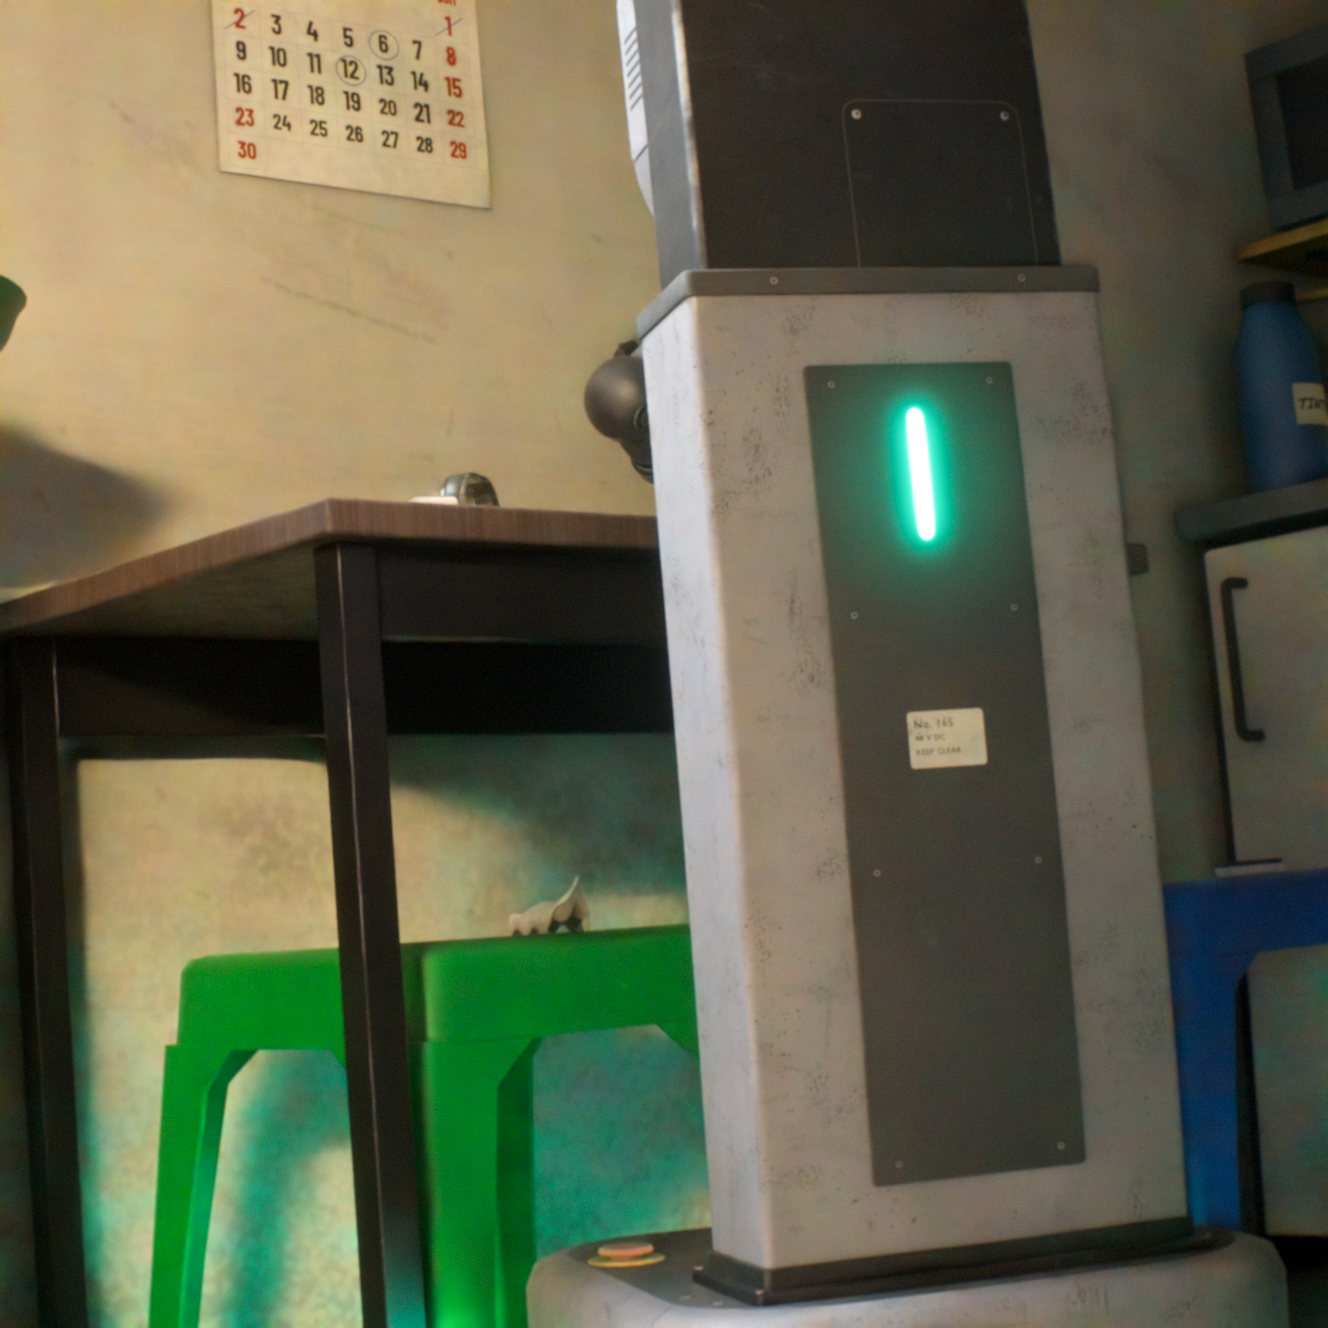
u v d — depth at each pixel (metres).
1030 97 1.492
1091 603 1.421
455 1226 1.585
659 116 1.505
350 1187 2.097
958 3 1.497
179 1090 1.819
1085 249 2.897
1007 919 1.375
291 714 2.094
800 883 1.363
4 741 1.995
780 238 1.449
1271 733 2.780
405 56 2.357
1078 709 1.407
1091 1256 1.337
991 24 1.498
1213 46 3.138
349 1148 2.104
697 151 1.451
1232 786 2.821
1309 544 2.751
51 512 2.058
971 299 1.445
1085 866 1.390
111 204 2.147
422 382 2.300
